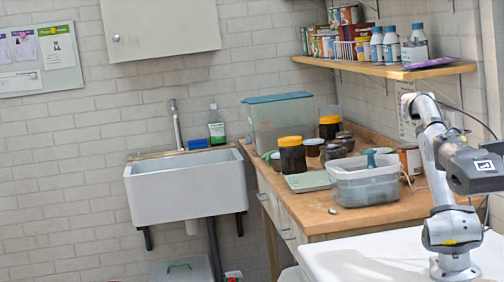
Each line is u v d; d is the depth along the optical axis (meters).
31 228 3.311
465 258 1.398
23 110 3.219
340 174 1.898
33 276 3.349
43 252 3.337
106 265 3.390
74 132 3.268
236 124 3.369
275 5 3.304
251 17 3.298
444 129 1.413
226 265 3.475
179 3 2.985
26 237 3.314
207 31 3.021
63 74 3.207
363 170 1.890
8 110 3.209
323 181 2.205
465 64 1.849
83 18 3.191
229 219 3.440
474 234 1.384
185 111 3.325
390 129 2.644
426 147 1.401
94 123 3.274
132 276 3.417
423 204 1.882
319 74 3.387
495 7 1.719
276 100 2.811
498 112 1.771
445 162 1.214
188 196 2.923
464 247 1.391
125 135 3.303
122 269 3.405
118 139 3.302
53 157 3.272
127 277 3.415
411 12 2.229
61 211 3.318
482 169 1.117
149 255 3.412
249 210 3.447
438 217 1.413
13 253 3.317
